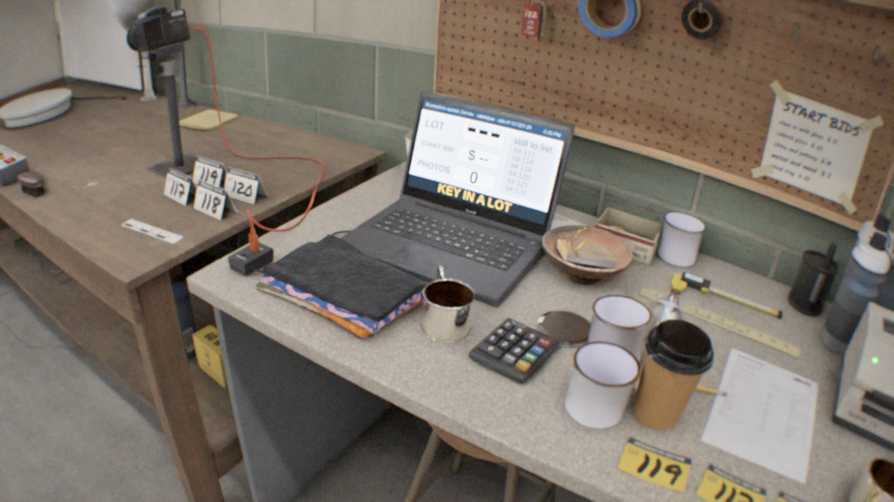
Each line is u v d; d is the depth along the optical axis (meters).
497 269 1.023
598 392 0.701
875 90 0.791
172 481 1.516
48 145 1.573
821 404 0.750
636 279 1.041
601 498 0.659
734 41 0.923
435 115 1.178
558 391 0.794
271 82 1.688
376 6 1.374
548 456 0.696
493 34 1.211
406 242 1.092
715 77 0.976
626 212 1.235
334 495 1.519
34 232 1.236
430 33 1.326
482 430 0.733
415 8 1.317
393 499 1.516
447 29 1.269
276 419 1.333
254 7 1.600
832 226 0.959
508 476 1.116
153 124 1.691
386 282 0.953
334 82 1.553
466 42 1.257
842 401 0.695
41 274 1.985
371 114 1.527
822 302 0.989
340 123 1.603
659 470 0.669
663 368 0.677
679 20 0.970
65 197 1.258
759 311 0.961
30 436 1.583
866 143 0.836
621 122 1.133
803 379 0.801
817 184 0.929
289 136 1.582
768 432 0.711
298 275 0.962
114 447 1.595
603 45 1.084
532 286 1.012
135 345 1.680
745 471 0.656
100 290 1.087
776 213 1.028
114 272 0.993
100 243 1.078
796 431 0.707
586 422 0.730
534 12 1.083
